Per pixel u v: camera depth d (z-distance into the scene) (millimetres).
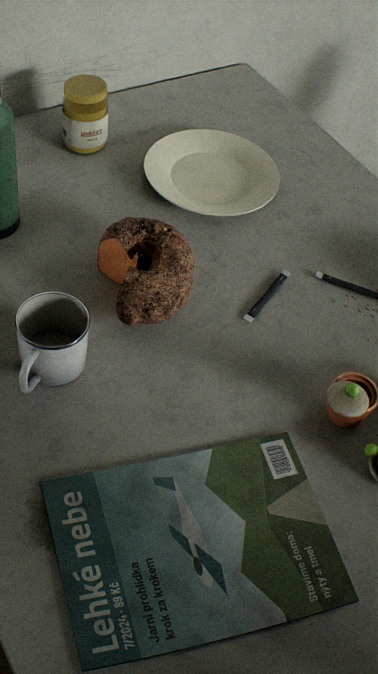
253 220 1065
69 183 1133
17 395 865
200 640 649
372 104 1632
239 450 796
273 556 705
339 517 735
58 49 1212
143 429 826
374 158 1781
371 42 1489
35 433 827
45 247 1036
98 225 1065
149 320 900
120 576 700
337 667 623
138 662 642
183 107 1272
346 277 979
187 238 1041
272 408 838
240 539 721
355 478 767
